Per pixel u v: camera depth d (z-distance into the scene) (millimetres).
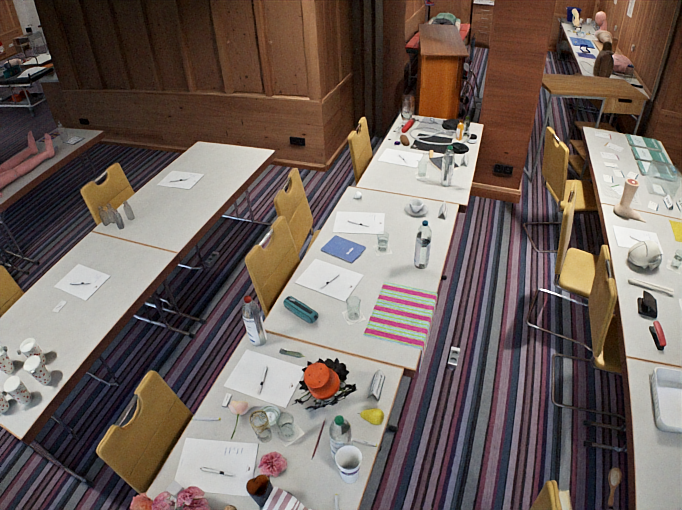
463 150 3236
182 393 2600
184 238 2593
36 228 4043
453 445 2288
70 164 5087
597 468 2093
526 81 3321
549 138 3118
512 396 2497
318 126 4256
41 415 1677
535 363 2664
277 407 1695
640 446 1467
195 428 1648
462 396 2523
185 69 4325
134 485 1485
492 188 4020
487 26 7825
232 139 4714
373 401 1727
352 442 1479
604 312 1911
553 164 3131
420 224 2606
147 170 4805
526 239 3609
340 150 4846
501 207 3976
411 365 1852
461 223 3810
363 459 1539
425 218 2650
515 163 3804
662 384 1663
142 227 2700
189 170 3235
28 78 6104
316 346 1952
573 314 2952
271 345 1963
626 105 3683
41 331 2041
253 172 3159
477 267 3373
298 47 3845
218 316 3087
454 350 2735
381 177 3032
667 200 2679
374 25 4375
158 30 4177
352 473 1388
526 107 3455
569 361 2653
